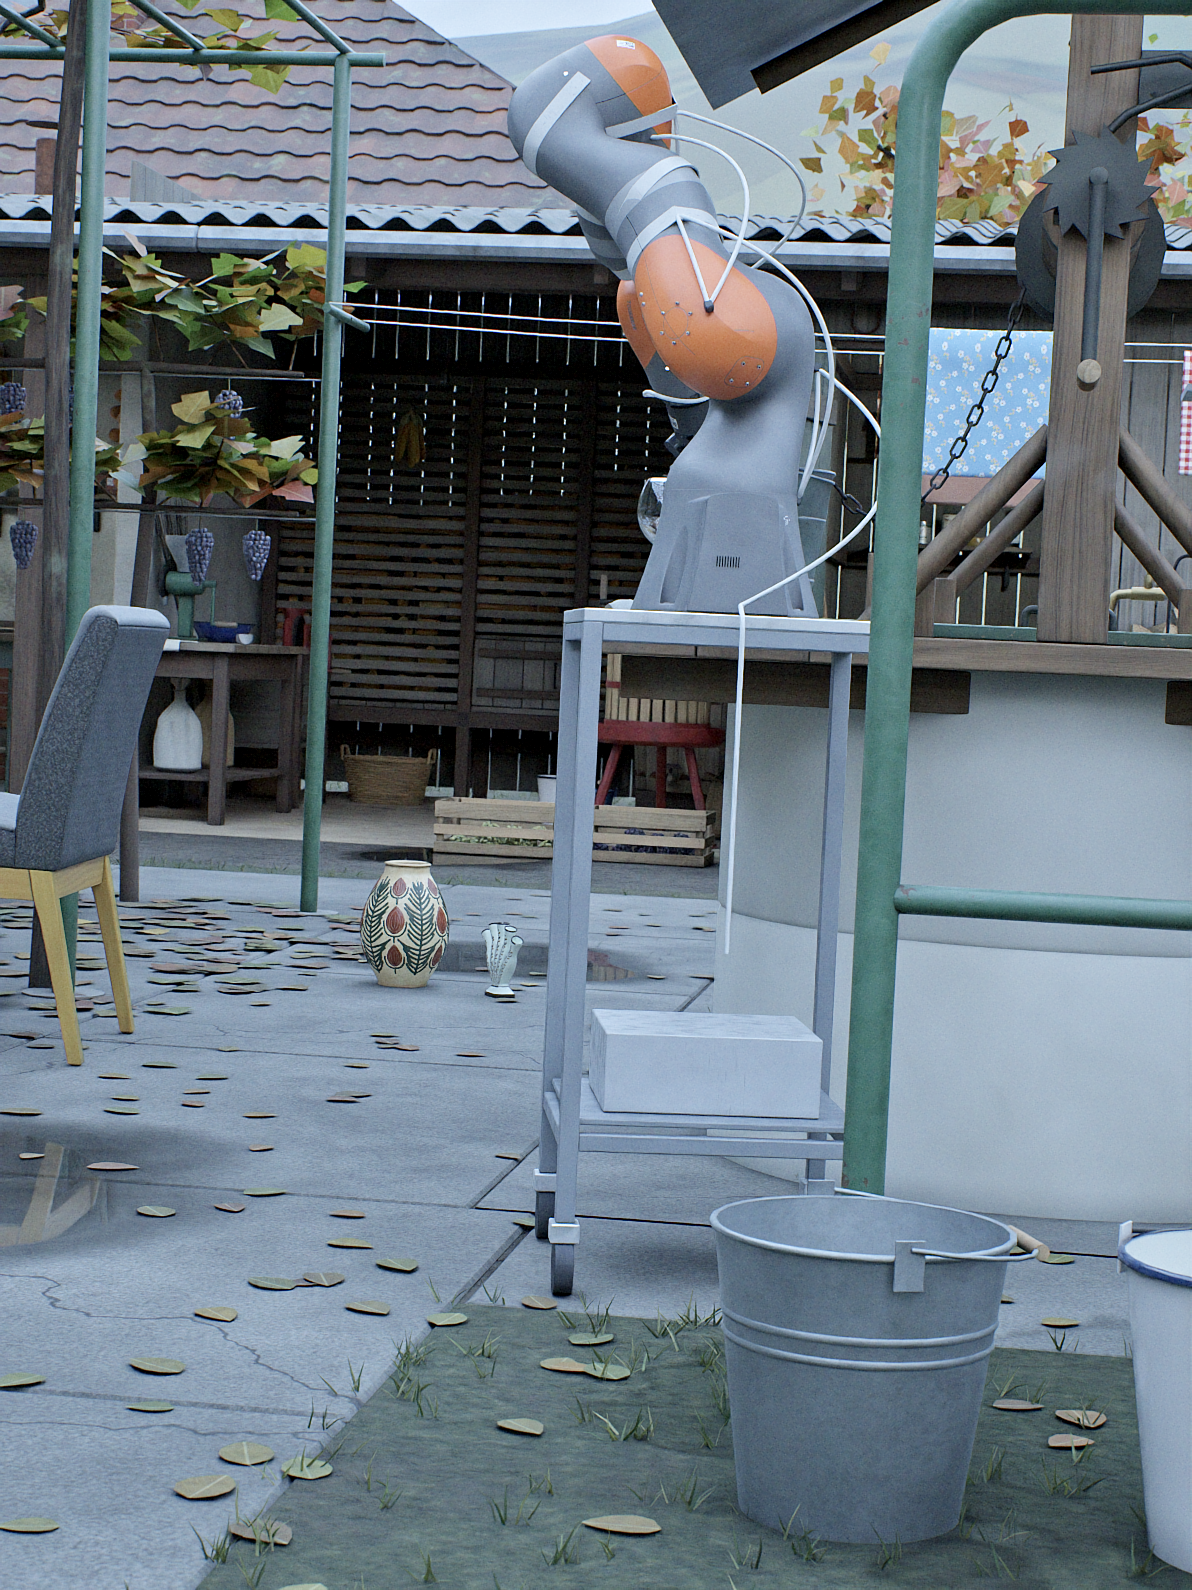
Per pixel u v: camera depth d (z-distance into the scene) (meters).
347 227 11.924
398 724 15.400
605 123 3.852
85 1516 2.629
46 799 5.282
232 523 14.505
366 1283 3.630
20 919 7.894
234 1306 3.474
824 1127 3.636
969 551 14.797
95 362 6.272
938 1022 4.318
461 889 9.575
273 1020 6.079
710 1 4.879
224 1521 2.633
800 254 10.802
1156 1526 2.657
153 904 8.456
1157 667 4.116
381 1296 3.562
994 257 10.701
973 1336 2.662
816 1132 3.636
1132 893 4.256
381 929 6.718
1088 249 4.031
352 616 14.869
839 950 4.412
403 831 12.362
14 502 8.559
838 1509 2.652
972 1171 4.306
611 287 11.405
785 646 3.587
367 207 13.555
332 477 8.407
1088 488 4.134
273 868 10.079
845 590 15.027
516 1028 6.133
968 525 4.189
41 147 15.346
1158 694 4.243
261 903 8.663
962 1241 2.830
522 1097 5.193
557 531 14.615
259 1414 2.998
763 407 3.728
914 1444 2.648
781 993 4.511
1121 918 3.049
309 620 14.821
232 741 12.988
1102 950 4.261
